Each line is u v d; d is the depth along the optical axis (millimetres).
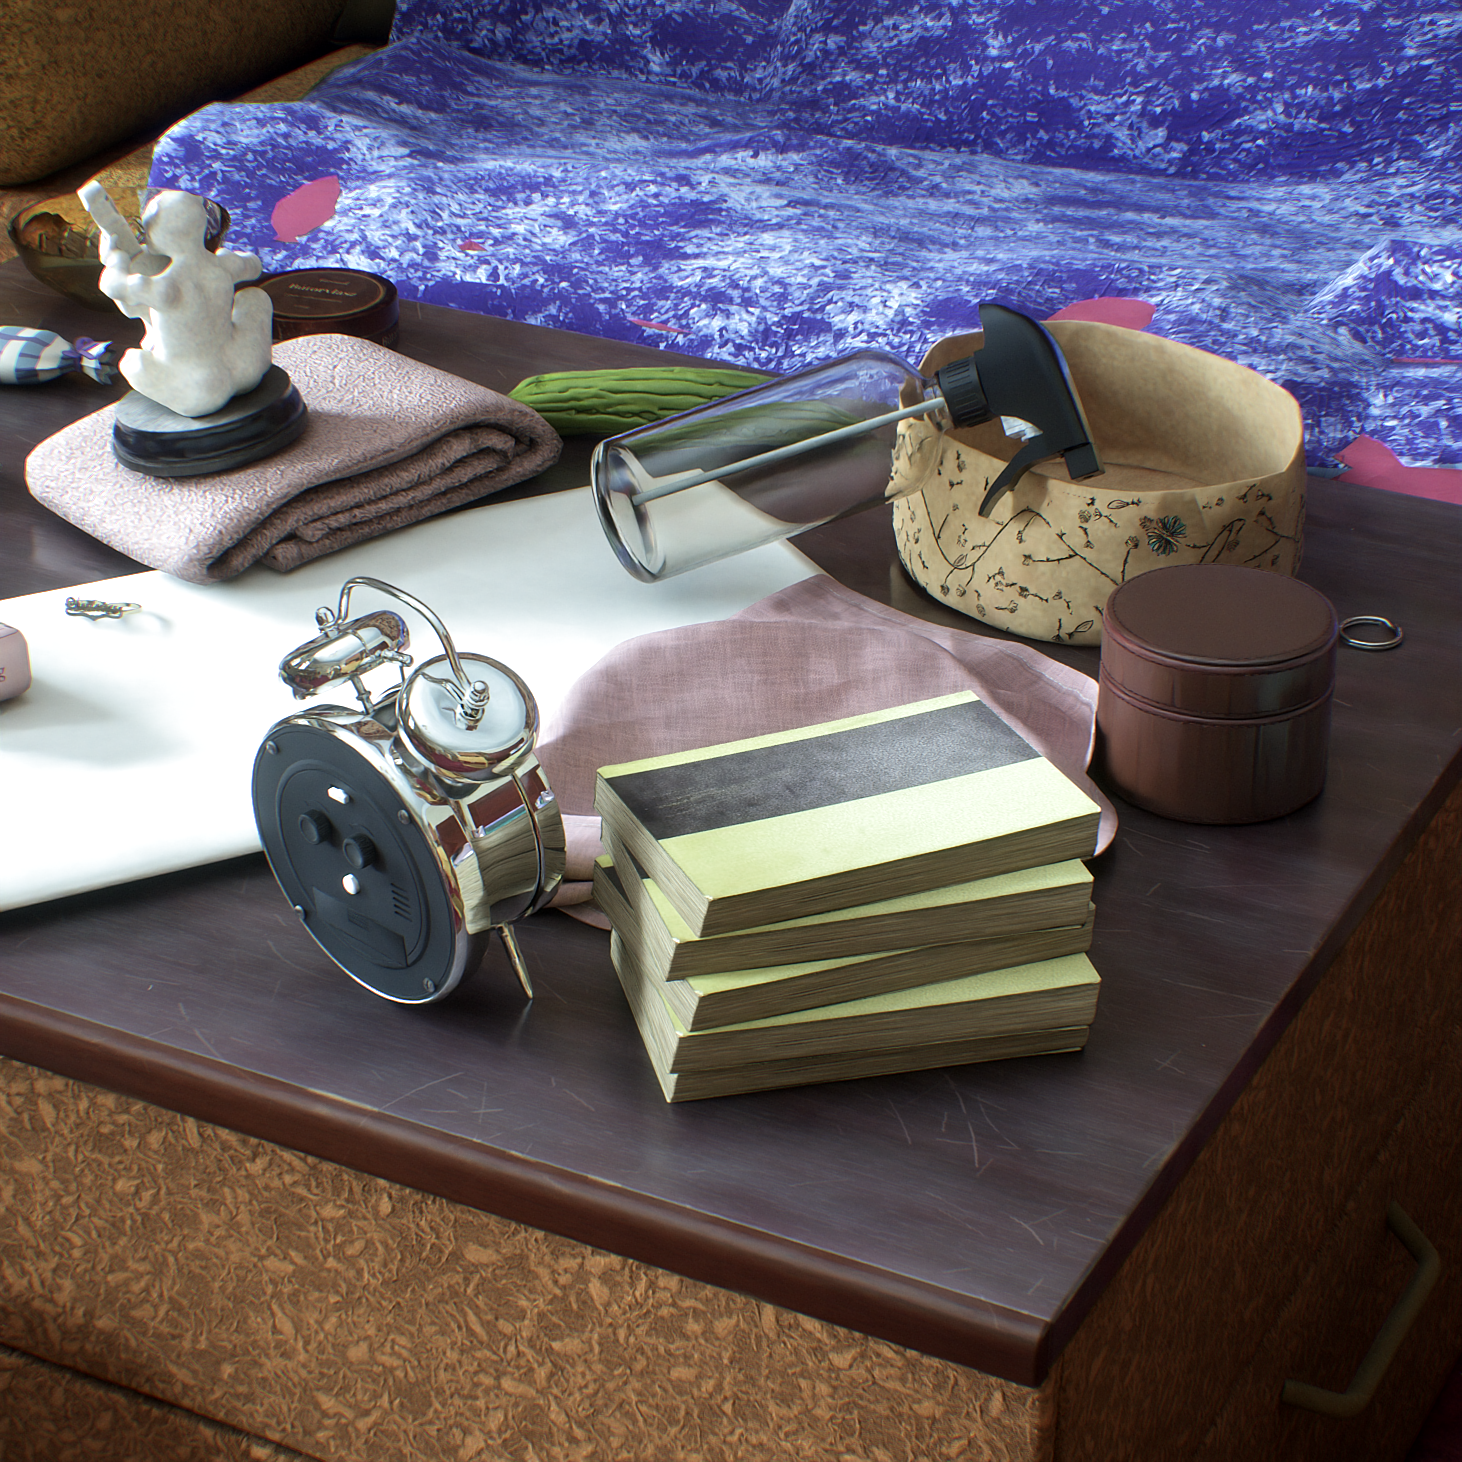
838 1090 1257
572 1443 1279
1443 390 1949
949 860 1249
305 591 1634
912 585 1642
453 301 2150
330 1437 1344
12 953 1342
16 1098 1346
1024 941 1265
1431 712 1525
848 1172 1211
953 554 1600
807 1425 1217
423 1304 1286
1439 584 1644
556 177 2209
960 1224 1183
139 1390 1390
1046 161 2289
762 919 1227
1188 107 2227
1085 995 1258
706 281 2095
